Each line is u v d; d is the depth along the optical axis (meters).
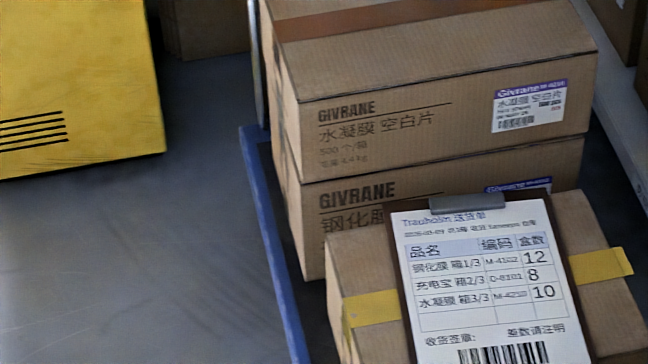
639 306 2.024
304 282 1.860
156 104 2.113
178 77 2.424
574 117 1.727
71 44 1.987
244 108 2.361
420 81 1.704
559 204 1.724
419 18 1.698
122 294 2.068
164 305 2.051
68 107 2.077
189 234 2.153
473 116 1.682
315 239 1.797
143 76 2.064
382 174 1.731
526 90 1.671
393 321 1.597
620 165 2.238
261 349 1.987
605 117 2.145
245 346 1.992
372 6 1.718
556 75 1.664
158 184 2.234
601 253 1.662
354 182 1.730
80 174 2.256
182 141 2.306
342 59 1.646
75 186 2.236
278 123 1.838
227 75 2.424
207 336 2.007
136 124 2.135
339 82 1.615
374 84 1.610
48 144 2.124
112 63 2.031
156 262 2.113
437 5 1.716
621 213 2.161
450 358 1.547
